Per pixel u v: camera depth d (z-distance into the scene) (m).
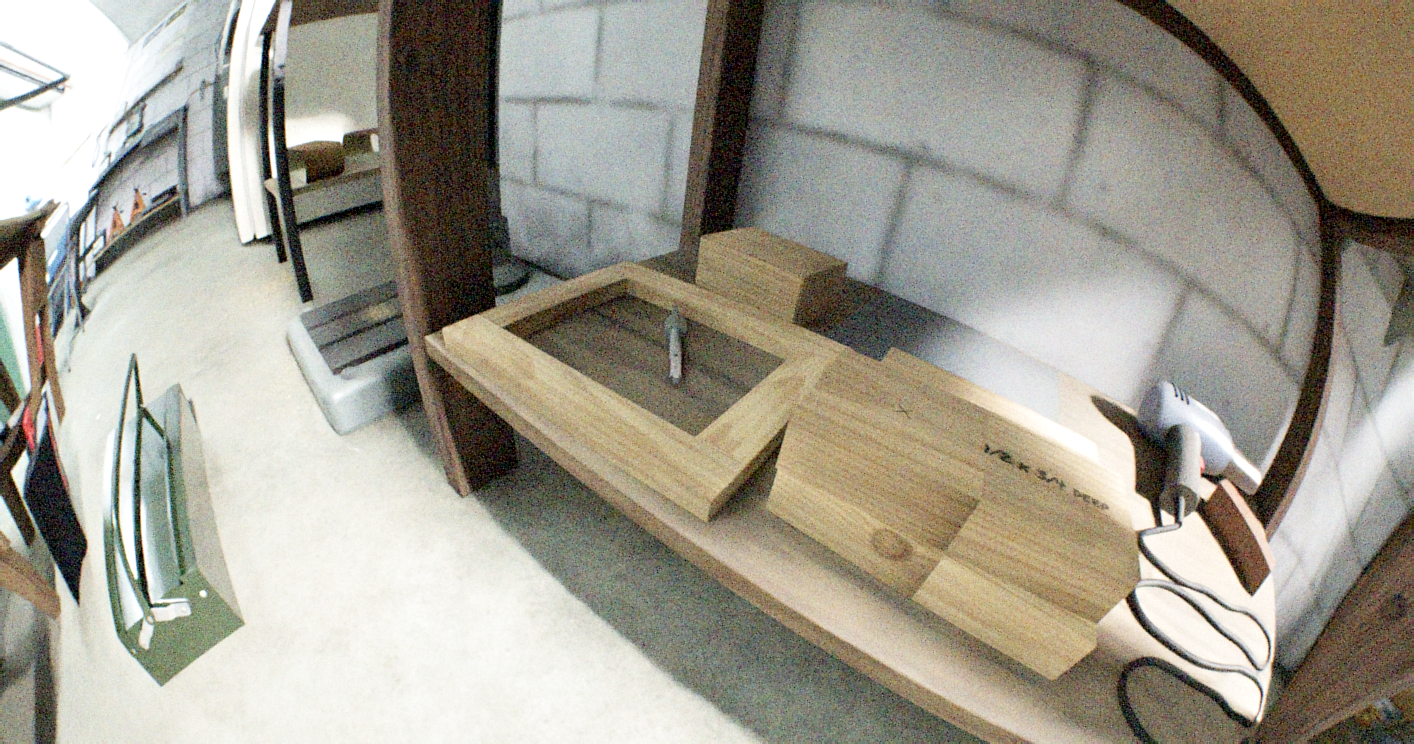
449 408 0.448
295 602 0.356
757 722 0.354
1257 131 0.157
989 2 0.371
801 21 0.525
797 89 0.580
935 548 0.212
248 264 1.054
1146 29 0.241
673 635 0.418
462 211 0.365
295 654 0.313
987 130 0.458
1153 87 0.285
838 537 0.247
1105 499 0.195
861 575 0.241
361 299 0.702
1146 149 0.334
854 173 0.591
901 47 0.470
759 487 0.289
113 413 0.442
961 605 0.209
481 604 0.412
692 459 0.275
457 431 0.469
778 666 0.401
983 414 0.248
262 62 0.685
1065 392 0.454
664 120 0.733
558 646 0.392
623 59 0.720
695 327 0.453
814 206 0.650
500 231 0.751
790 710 0.365
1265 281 0.257
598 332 0.424
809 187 0.641
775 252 0.490
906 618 0.219
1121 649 0.192
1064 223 0.447
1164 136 0.307
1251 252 0.265
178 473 0.320
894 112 0.519
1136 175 0.359
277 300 0.868
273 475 0.478
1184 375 0.399
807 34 0.531
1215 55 0.148
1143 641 0.194
